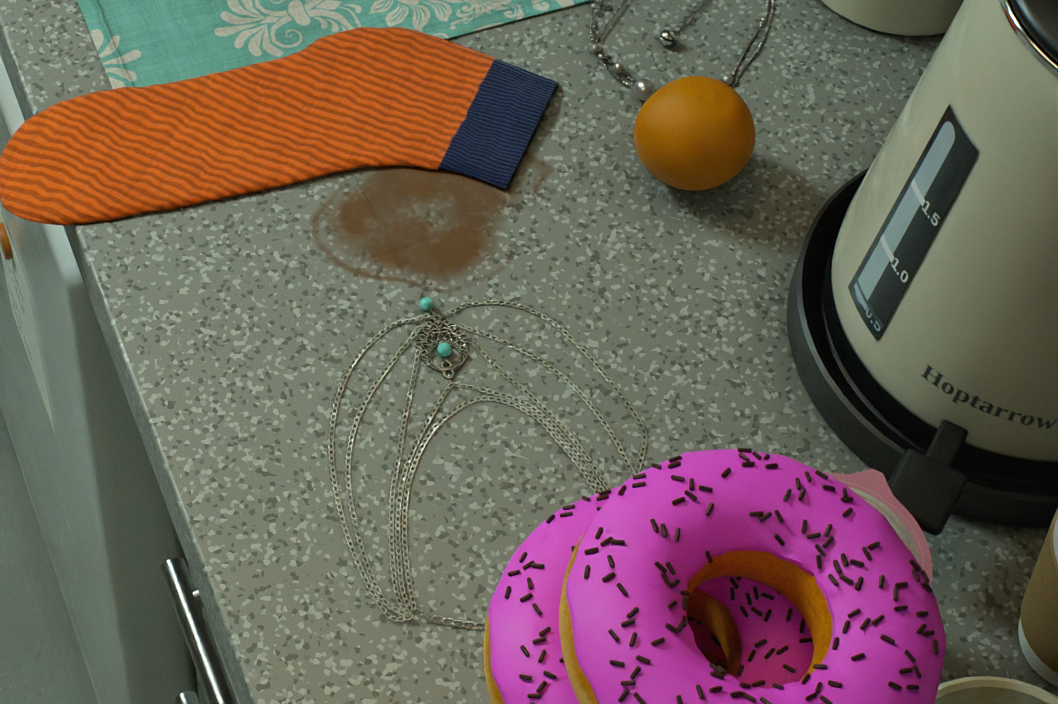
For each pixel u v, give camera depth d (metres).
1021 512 0.779
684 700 0.515
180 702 1.014
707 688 0.518
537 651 0.563
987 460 0.777
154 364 0.835
